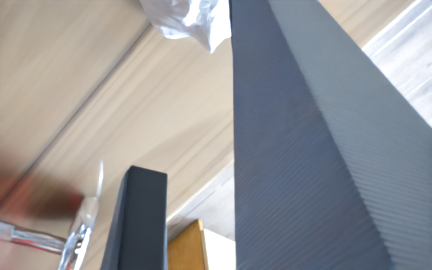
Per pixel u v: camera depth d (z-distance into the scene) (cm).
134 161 30.9
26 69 25.3
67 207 33.1
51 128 28.2
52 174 30.7
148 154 30.6
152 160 31.0
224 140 30.6
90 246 36.4
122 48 25.2
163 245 7.6
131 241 7.4
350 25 26.0
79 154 29.9
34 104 26.9
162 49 25.5
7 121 27.5
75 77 26.0
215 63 26.5
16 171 30.2
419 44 121.4
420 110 137.2
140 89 27.1
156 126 29.1
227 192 151.1
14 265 36.8
